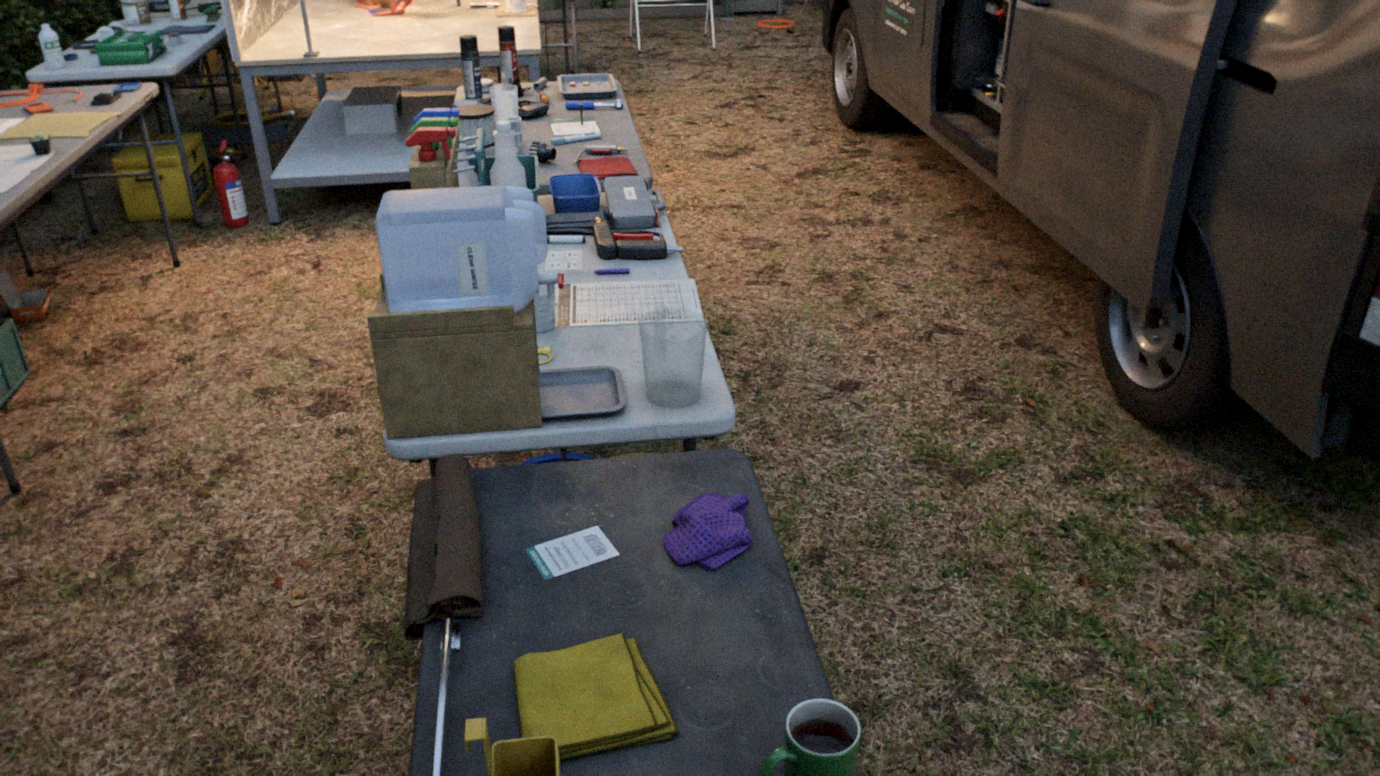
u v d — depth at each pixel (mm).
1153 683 2244
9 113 3638
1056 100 3319
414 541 1495
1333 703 2198
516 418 1767
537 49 4494
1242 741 2111
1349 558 2590
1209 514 2783
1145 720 2148
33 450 3071
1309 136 2296
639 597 1405
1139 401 3146
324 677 2280
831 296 4028
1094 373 3485
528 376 1731
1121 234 3014
